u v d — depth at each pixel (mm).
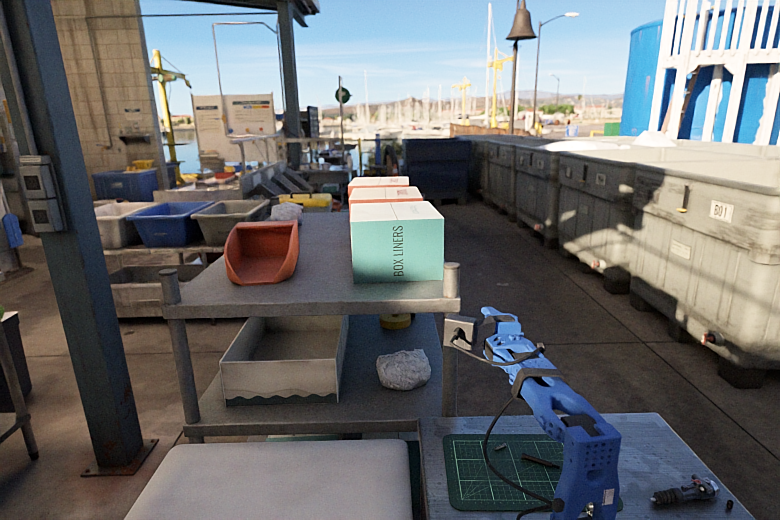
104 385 1917
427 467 809
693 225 2761
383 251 999
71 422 2367
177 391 2620
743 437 2148
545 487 756
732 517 696
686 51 6704
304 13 6873
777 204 2172
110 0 6901
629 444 855
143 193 7172
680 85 6837
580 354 2926
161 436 2244
